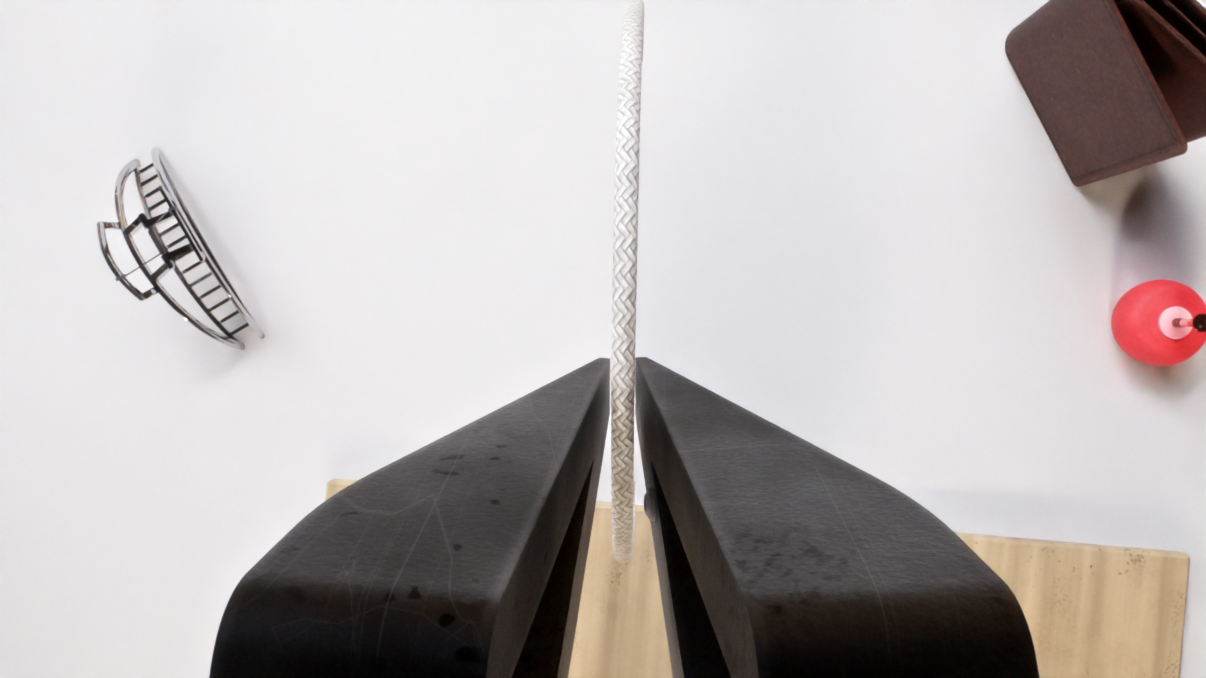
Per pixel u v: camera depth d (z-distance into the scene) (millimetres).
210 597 506
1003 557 481
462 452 103
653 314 496
